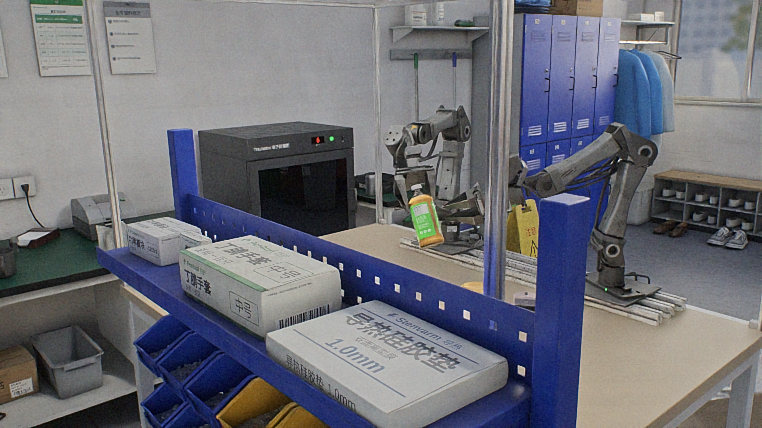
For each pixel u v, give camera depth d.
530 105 4.333
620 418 1.170
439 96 4.382
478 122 4.586
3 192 2.708
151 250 1.050
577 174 1.621
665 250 5.078
